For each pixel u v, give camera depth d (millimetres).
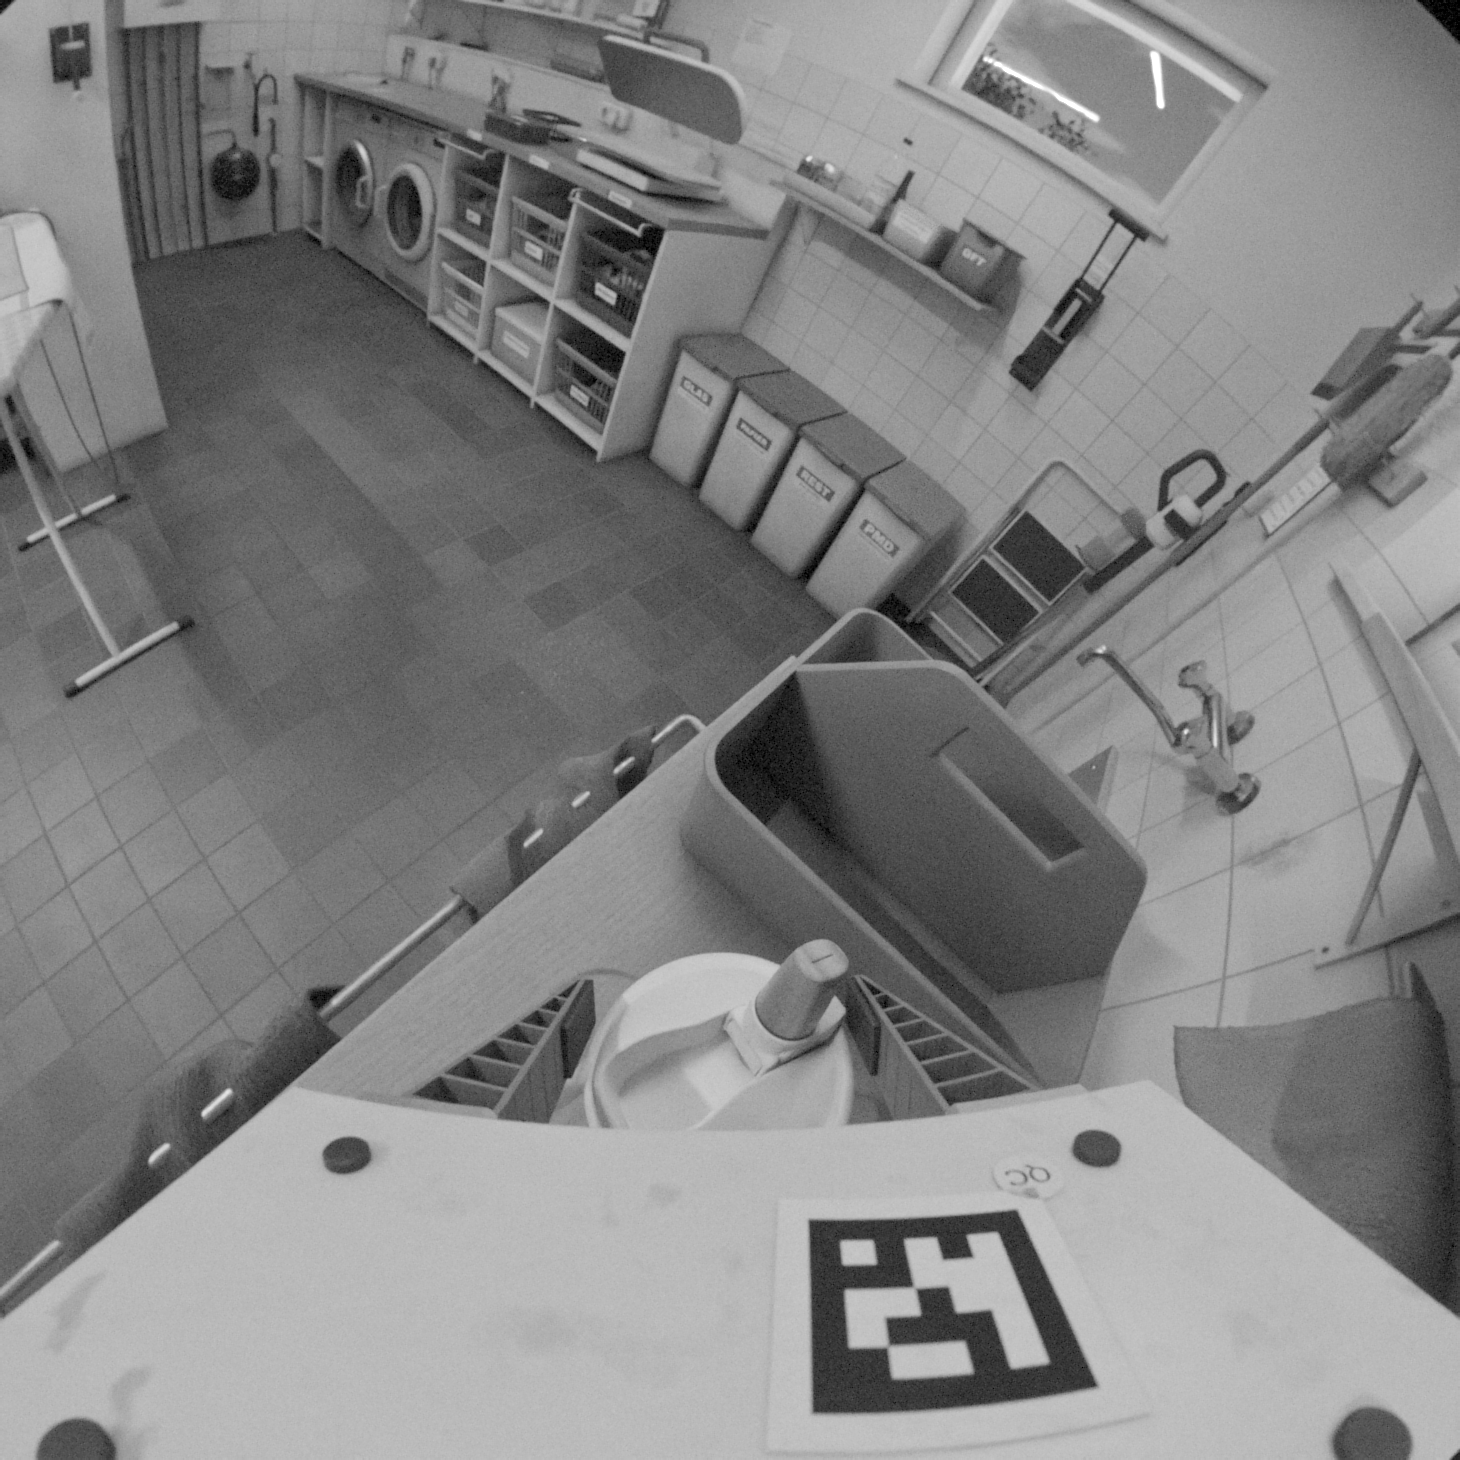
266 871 1064
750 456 1934
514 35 1641
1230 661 781
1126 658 1022
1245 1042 277
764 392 1779
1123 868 346
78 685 1019
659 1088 149
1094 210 1160
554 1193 56
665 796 481
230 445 1534
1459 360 502
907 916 504
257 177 1875
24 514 1125
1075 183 1142
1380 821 348
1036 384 1565
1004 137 1165
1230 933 441
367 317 2129
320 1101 68
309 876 1098
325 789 1197
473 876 441
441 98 1746
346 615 1421
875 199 1335
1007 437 1726
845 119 1364
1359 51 458
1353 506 664
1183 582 1222
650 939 418
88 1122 683
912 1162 61
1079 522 1728
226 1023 895
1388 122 527
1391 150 567
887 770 434
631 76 1274
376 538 1574
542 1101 115
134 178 1504
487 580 1645
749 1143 67
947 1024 362
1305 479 823
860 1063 424
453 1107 86
